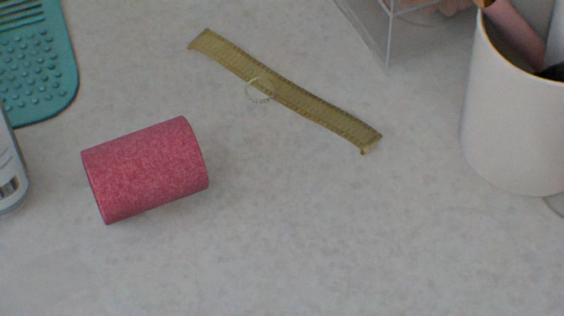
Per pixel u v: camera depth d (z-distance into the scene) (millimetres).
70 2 642
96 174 499
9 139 498
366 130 565
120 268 514
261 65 600
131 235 527
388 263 515
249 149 563
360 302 500
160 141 511
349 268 513
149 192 509
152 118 578
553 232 526
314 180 549
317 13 633
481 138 525
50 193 544
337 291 505
